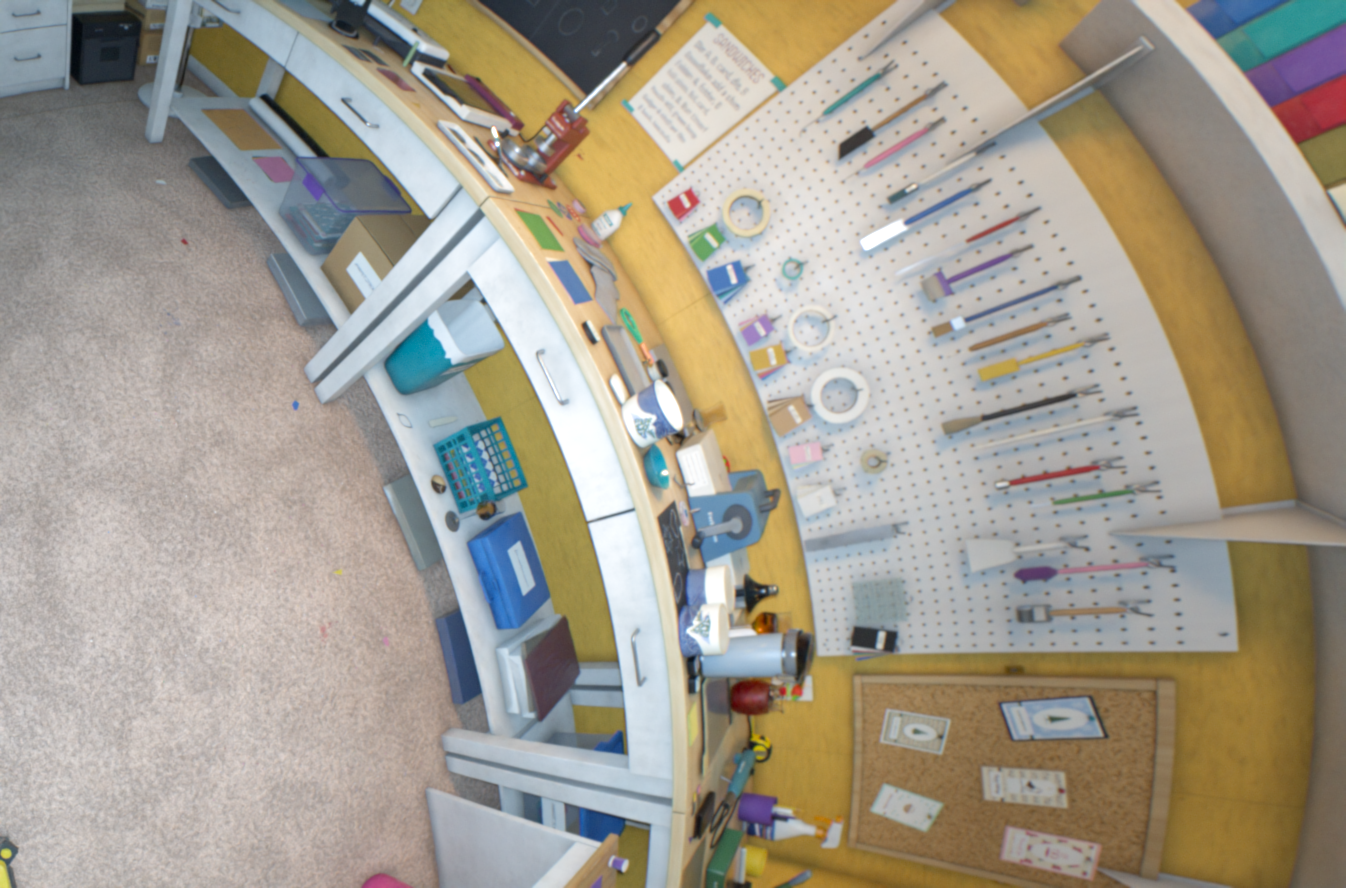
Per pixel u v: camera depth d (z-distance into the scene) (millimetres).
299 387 1424
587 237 529
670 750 431
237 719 1286
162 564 1345
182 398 1414
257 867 1223
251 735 1279
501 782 998
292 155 1362
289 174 1341
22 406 1410
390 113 623
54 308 1459
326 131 1282
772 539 324
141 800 1257
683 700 402
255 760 1269
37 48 1396
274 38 737
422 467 1181
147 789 1261
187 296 1469
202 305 1464
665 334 500
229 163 1342
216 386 1421
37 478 1379
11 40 1329
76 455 1388
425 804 1236
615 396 476
